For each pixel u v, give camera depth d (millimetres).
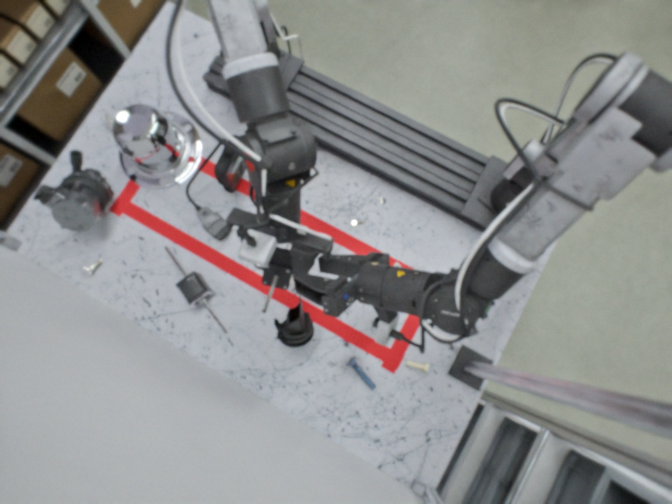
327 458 640
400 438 750
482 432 1155
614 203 1704
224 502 363
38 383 384
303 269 612
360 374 757
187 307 798
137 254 817
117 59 1685
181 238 820
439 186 785
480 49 1832
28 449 291
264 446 543
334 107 816
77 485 283
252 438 547
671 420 287
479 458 1144
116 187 841
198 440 453
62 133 1614
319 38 1858
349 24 1867
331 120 811
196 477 377
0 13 1258
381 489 638
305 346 781
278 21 1877
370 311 789
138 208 833
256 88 431
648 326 1620
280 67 822
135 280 809
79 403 390
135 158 768
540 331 1626
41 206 838
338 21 1870
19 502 243
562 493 794
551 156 556
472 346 774
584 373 1596
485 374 644
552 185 392
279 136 448
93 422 371
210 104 867
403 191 826
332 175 835
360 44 1849
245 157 435
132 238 823
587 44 1824
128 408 435
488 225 764
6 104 1291
